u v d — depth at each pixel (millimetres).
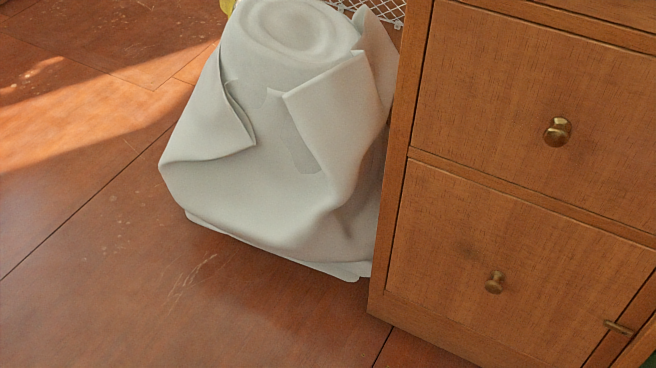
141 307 1143
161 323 1120
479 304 945
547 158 695
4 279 1180
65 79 1644
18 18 1862
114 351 1077
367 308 1132
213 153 1079
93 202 1328
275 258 1232
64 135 1482
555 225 758
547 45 603
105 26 1838
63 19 1862
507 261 847
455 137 743
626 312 797
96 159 1425
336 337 1108
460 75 679
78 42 1773
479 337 1006
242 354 1080
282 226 1063
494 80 661
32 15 1876
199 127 1094
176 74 1670
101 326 1112
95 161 1420
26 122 1514
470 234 847
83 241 1251
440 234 880
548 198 735
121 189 1358
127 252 1234
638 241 710
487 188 774
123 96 1596
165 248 1243
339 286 1187
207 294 1167
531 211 762
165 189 1361
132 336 1099
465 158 758
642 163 638
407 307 1054
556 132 634
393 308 1086
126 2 1942
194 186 1132
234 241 1261
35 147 1450
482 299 933
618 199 684
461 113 714
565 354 921
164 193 1352
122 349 1080
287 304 1155
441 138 756
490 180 762
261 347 1090
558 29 591
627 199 678
